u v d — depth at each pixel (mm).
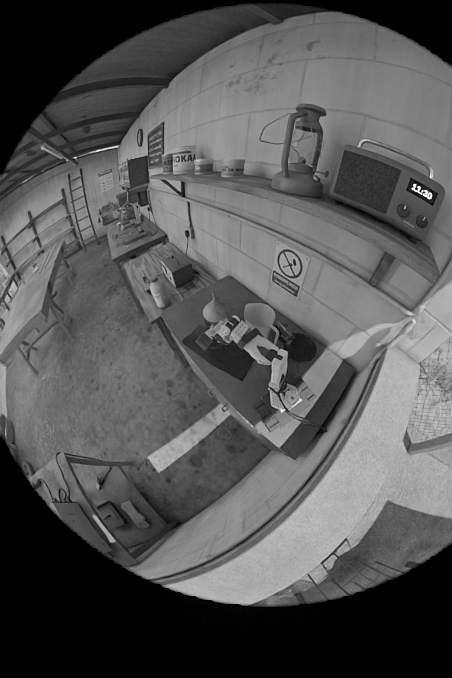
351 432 342
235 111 440
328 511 192
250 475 853
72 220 2243
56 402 734
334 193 339
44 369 864
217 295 957
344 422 430
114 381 1226
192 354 695
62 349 1180
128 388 1233
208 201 874
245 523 257
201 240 1146
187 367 1535
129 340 1585
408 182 220
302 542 130
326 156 392
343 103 245
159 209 1479
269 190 362
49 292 943
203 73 322
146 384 1318
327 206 324
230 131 521
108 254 2707
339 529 148
